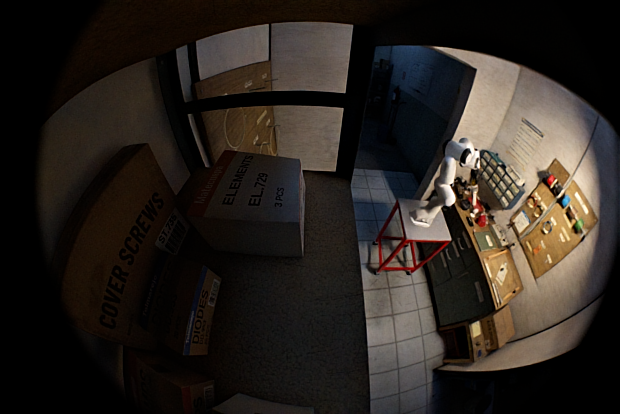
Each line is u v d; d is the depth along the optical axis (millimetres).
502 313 709
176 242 210
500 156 1214
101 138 99
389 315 1416
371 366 1006
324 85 1079
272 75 1007
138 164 131
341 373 133
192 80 329
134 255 115
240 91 586
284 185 241
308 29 797
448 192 1018
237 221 186
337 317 195
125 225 107
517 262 852
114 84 93
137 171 130
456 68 1675
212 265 225
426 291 1591
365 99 276
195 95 334
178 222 220
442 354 979
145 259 134
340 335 175
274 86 1065
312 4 111
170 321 102
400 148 3848
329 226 308
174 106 269
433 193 1848
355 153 356
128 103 147
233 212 192
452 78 1821
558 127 434
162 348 90
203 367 100
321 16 162
